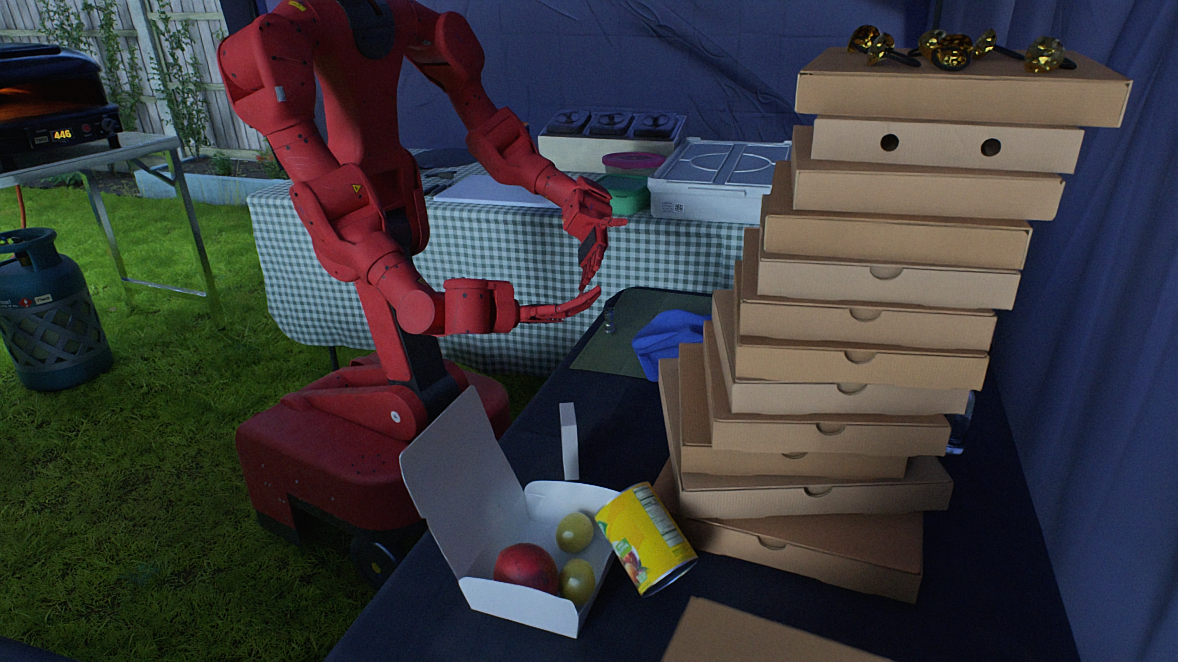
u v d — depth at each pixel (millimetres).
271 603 1758
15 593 1796
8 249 2501
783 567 838
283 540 1951
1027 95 736
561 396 1205
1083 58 878
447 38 1547
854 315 776
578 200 1607
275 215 2399
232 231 4410
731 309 971
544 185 1729
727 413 821
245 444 1809
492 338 2371
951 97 761
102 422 2503
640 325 1444
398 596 818
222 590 1802
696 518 858
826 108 810
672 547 775
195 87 5308
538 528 913
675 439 927
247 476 1872
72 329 2680
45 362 2657
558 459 1046
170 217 4714
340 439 1737
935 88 762
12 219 4712
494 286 1247
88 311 2755
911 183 747
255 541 1954
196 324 3231
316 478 1686
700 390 952
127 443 2360
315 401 1866
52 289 2596
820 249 774
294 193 1251
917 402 803
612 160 2296
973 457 1033
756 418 810
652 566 766
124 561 1904
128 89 5548
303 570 1849
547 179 1725
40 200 5182
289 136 1258
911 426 796
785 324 785
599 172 2565
